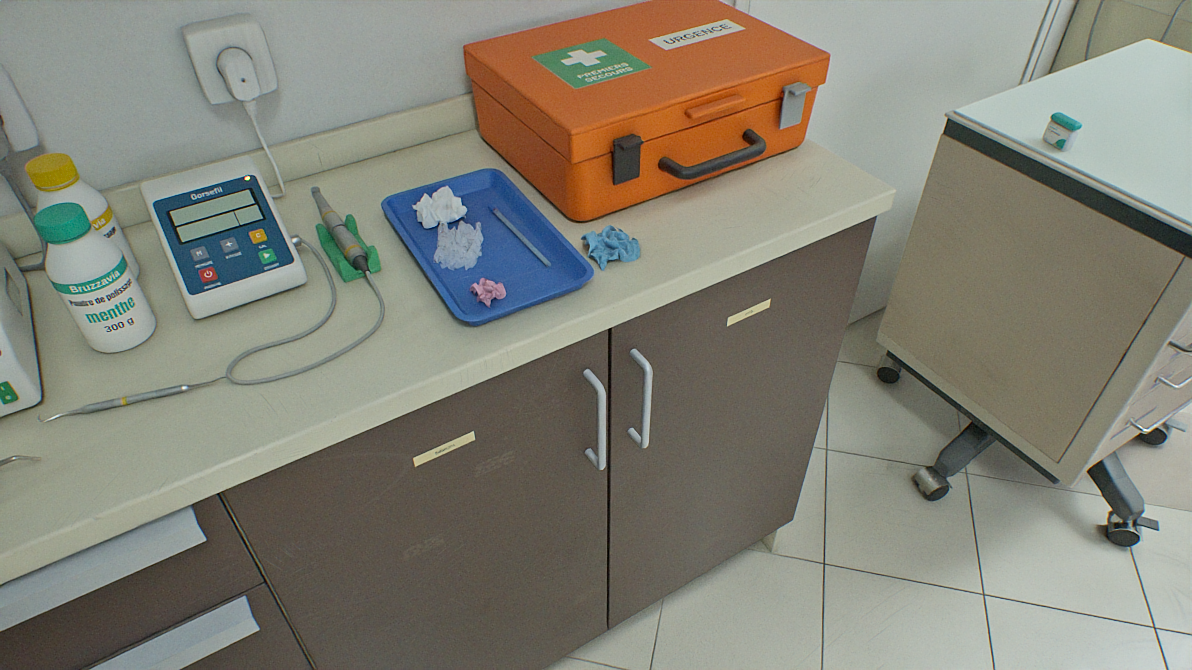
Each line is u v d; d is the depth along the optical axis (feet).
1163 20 5.410
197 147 3.126
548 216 3.145
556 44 3.332
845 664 4.659
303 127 3.307
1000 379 4.723
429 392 2.499
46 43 2.672
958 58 5.478
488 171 3.283
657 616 4.894
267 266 2.720
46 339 2.628
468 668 3.789
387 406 2.437
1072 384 4.318
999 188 4.267
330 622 3.001
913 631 4.807
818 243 3.286
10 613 2.086
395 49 3.324
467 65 3.375
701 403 3.525
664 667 4.655
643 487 3.682
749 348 3.474
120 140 2.965
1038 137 4.120
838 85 4.967
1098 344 4.102
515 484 3.125
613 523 3.728
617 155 2.885
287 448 2.320
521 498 3.203
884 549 5.231
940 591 5.002
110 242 2.450
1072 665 4.642
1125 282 3.863
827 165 3.419
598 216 3.091
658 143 3.016
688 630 4.824
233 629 2.591
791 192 3.260
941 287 4.854
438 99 3.561
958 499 5.522
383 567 2.979
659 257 2.936
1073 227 3.989
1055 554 5.192
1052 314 4.268
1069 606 4.919
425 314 2.706
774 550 5.215
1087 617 4.864
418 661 3.506
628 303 2.770
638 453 3.485
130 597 2.398
